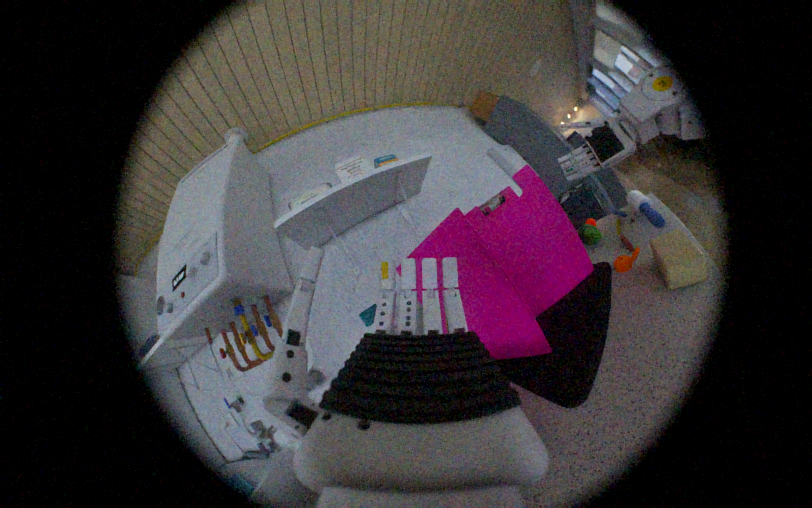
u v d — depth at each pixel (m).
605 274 0.167
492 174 0.852
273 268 0.324
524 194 0.266
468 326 0.265
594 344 0.102
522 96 1.550
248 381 0.199
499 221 0.293
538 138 0.785
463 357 0.057
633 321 0.067
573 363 0.109
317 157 0.617
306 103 0.563
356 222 0.525
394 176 0.438
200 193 0.140
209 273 0.114
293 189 0.525
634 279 0.098
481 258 0.206
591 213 0.515
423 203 0.638
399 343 0.071
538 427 0.067
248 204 0.283
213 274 0.118
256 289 0.230
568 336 0.155
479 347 0.064
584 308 0.167
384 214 0.580
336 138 0.696
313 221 0.355
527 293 0.278
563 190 0.845
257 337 0.289
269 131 0.529
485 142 1.031
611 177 0.703
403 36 0.423
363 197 0.430
